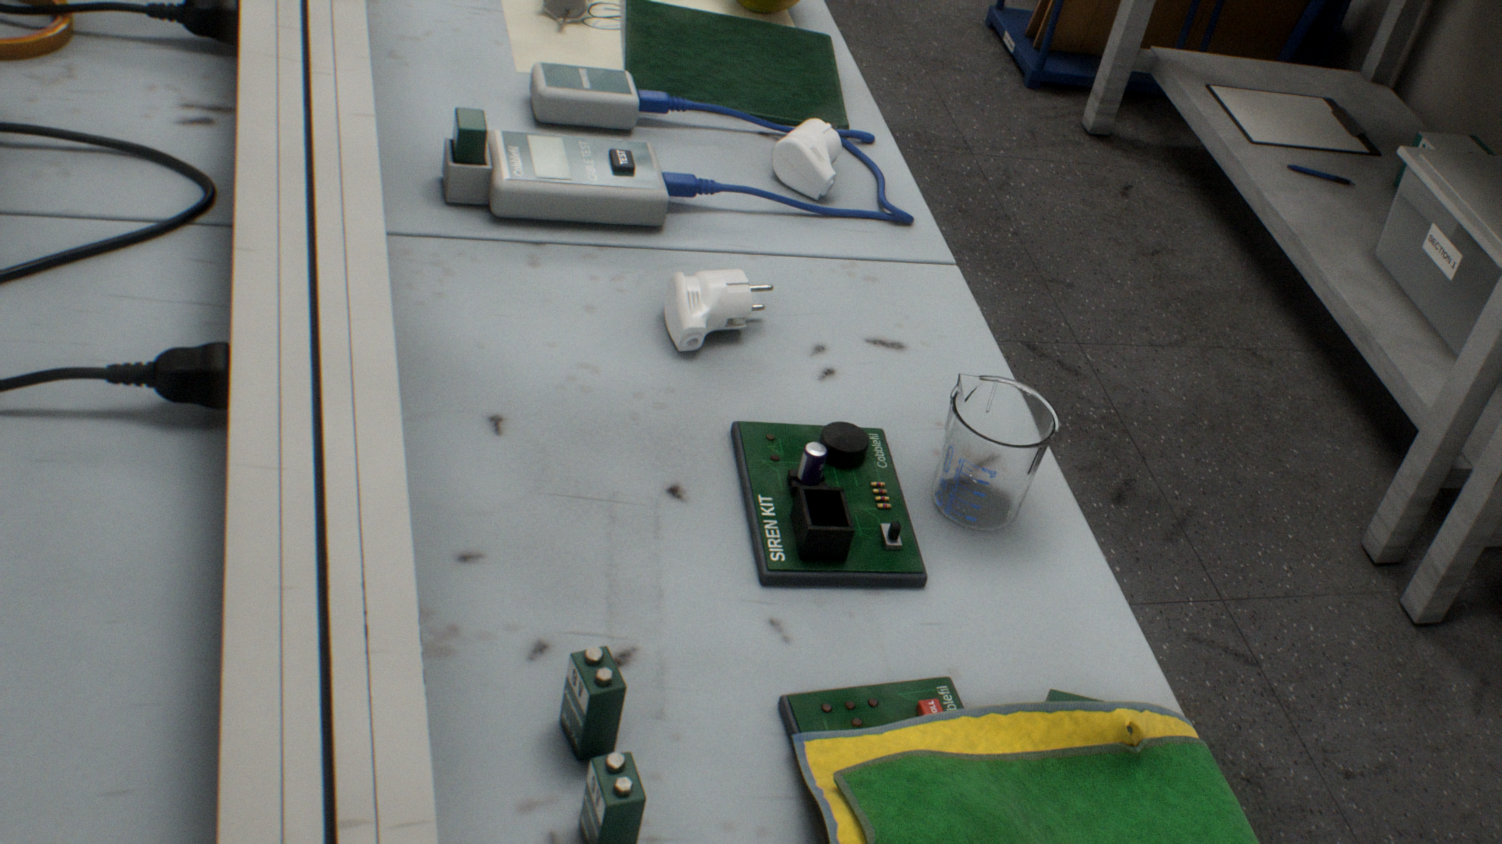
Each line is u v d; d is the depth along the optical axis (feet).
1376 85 11.888
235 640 2.197
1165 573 7.887
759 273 3.529
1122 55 11.010
